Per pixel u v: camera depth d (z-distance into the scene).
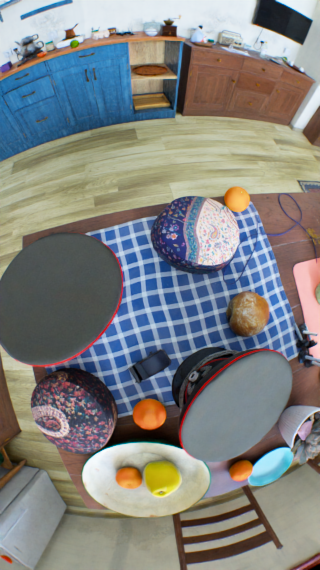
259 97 1.338
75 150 1.486
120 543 0.388
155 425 0.303
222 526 0.463
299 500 0.413
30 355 0.251
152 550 0.324
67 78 0.959
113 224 0.468
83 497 0.277
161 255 0.427
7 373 1.024
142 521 0.636
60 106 1.201
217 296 0.425
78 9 0.496
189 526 0.309
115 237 0.458
